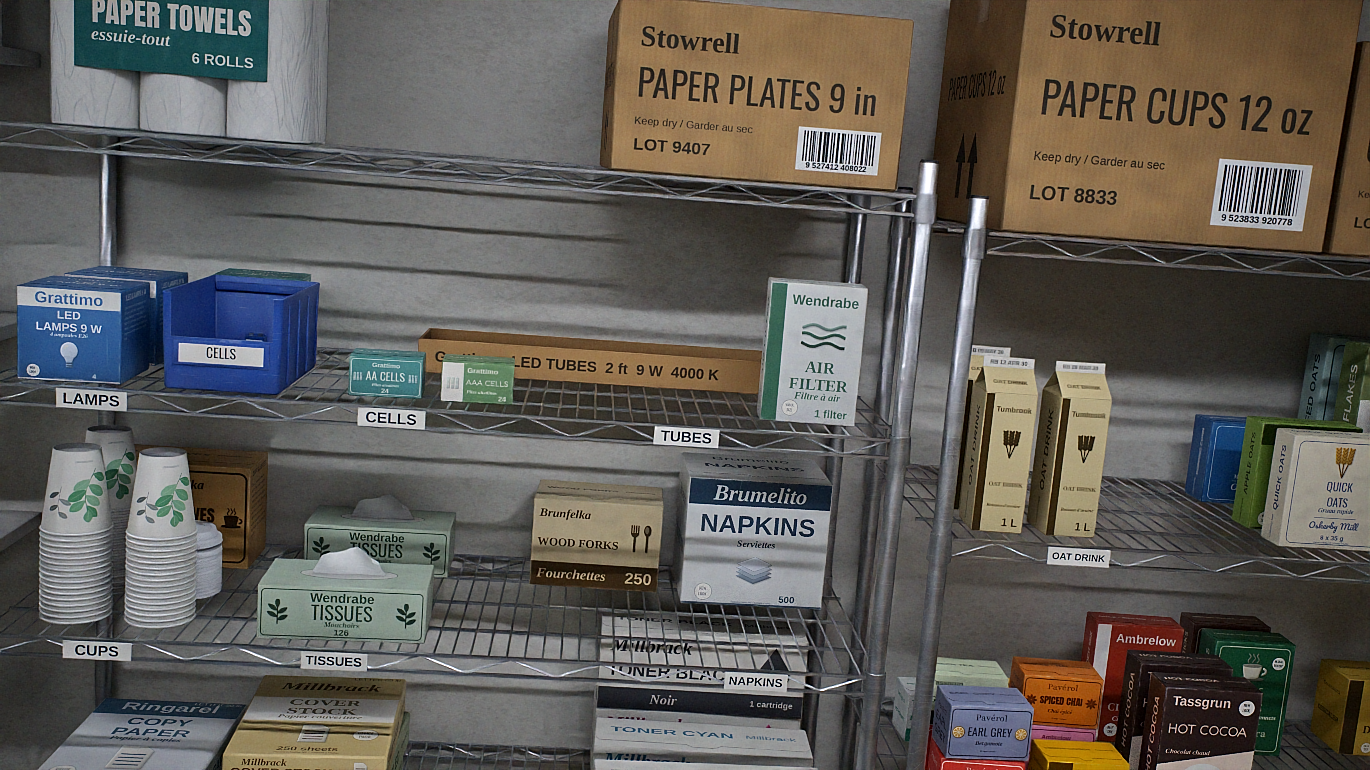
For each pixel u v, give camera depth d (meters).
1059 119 1.765
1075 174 1.779
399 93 2.124
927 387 2.256
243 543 2.076
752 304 2.214
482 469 2.233
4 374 2.160
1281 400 2.297
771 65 1.743
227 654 2.260
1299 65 1.777
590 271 2.189
